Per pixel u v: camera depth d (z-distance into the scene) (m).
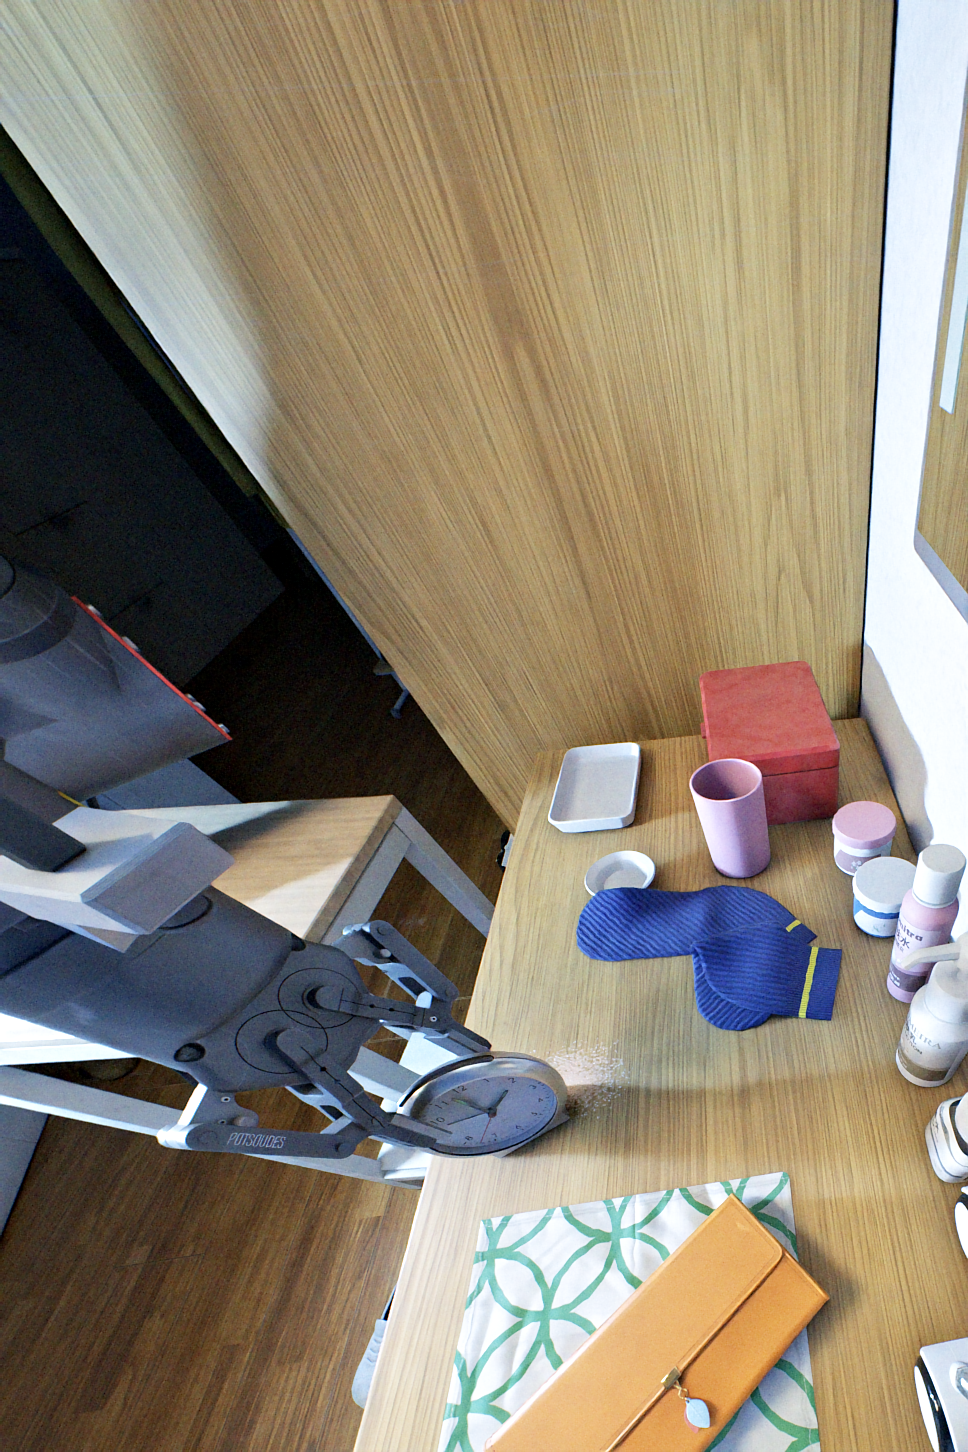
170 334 0.373
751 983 0.426
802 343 0.419
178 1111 0.671
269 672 2.413
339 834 0.561
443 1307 0.313
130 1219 1.079
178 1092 1.236
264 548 3.132
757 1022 0.412
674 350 0.412
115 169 0.320
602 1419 0.259
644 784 0.595
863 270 0.393
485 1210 0.343
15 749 0.385
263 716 2.193
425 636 0.554
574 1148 0.364
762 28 0.312
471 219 0.352
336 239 0.351
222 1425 0.887
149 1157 1.151
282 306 0.370
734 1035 0.410
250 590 2.604
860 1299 0.309
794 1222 0.333
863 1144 0.360
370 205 0.342
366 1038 0.253
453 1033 0.295
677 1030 0.414
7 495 1.762
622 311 0.393
